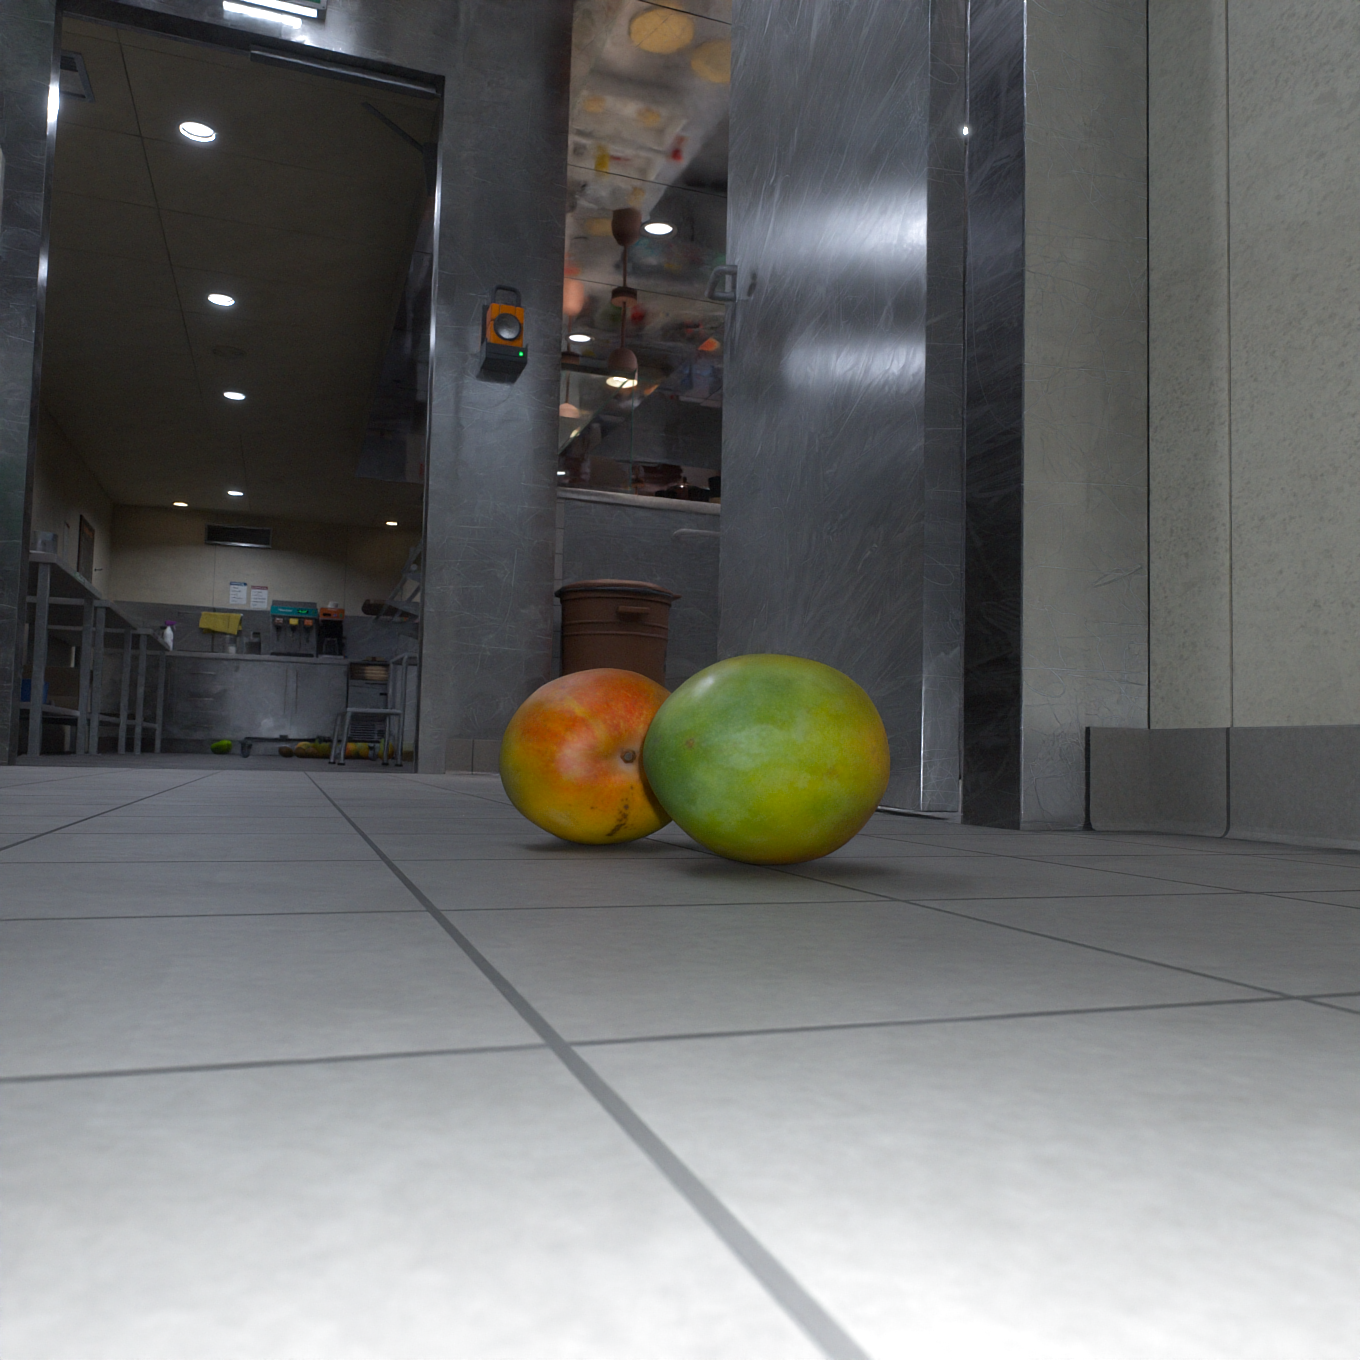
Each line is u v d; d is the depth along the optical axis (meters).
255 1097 0.188
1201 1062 0.226
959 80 1.275
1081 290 1.094
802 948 0.351
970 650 1.129
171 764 3.571
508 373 3.229
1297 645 0.938
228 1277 0.124
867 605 1.413
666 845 0.755
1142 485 1.107
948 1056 0.225
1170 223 1.098
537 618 3.220
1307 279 0.945
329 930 0.364
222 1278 0.123
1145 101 1.134
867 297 1.456
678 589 3.671
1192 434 1.059
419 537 11.244
